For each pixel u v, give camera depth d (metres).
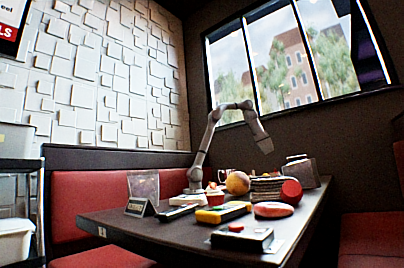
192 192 0.948
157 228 0.422
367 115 1.251
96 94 1.487
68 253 0.927
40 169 0.707
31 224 0.727
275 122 1.692
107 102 1.536
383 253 0.617
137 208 0.577
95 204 1.059
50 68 1.226
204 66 2.325
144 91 1.865
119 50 1.710
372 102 1.235
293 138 1.580
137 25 1.938
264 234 0.268
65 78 1.307
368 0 1.271
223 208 0.477
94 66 1.487
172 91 2.204
